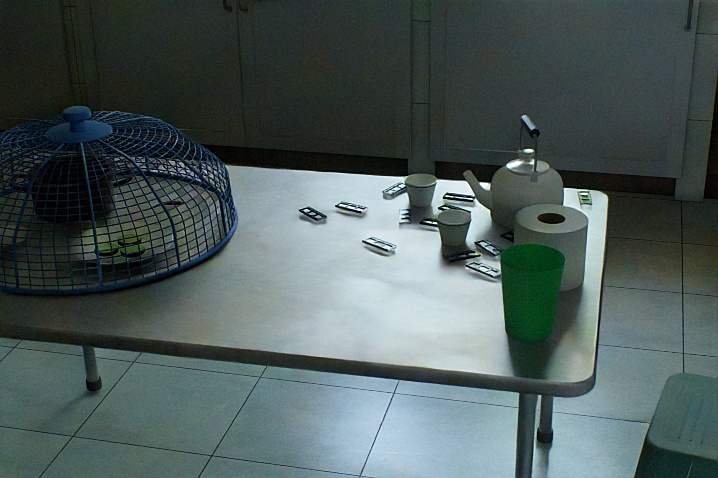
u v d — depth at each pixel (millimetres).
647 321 2714
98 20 3580
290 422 2357
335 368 1573
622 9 3175
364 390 2463
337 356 1575
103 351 2634
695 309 2763
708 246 3082
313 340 1617
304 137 3570
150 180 2181
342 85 3471
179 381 2510
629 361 2550
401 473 2193
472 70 3353
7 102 3785
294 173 2200
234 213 1988
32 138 1890
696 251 3055
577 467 2199
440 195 2088
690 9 3077
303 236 1936
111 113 2018
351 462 2228
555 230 1703
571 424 2331
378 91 3451
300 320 1670
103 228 1944
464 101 3398
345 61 3437
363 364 1561
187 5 3486
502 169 1964
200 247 1904
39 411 2411
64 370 2560
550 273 1548
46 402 2442
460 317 1669
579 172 3440
